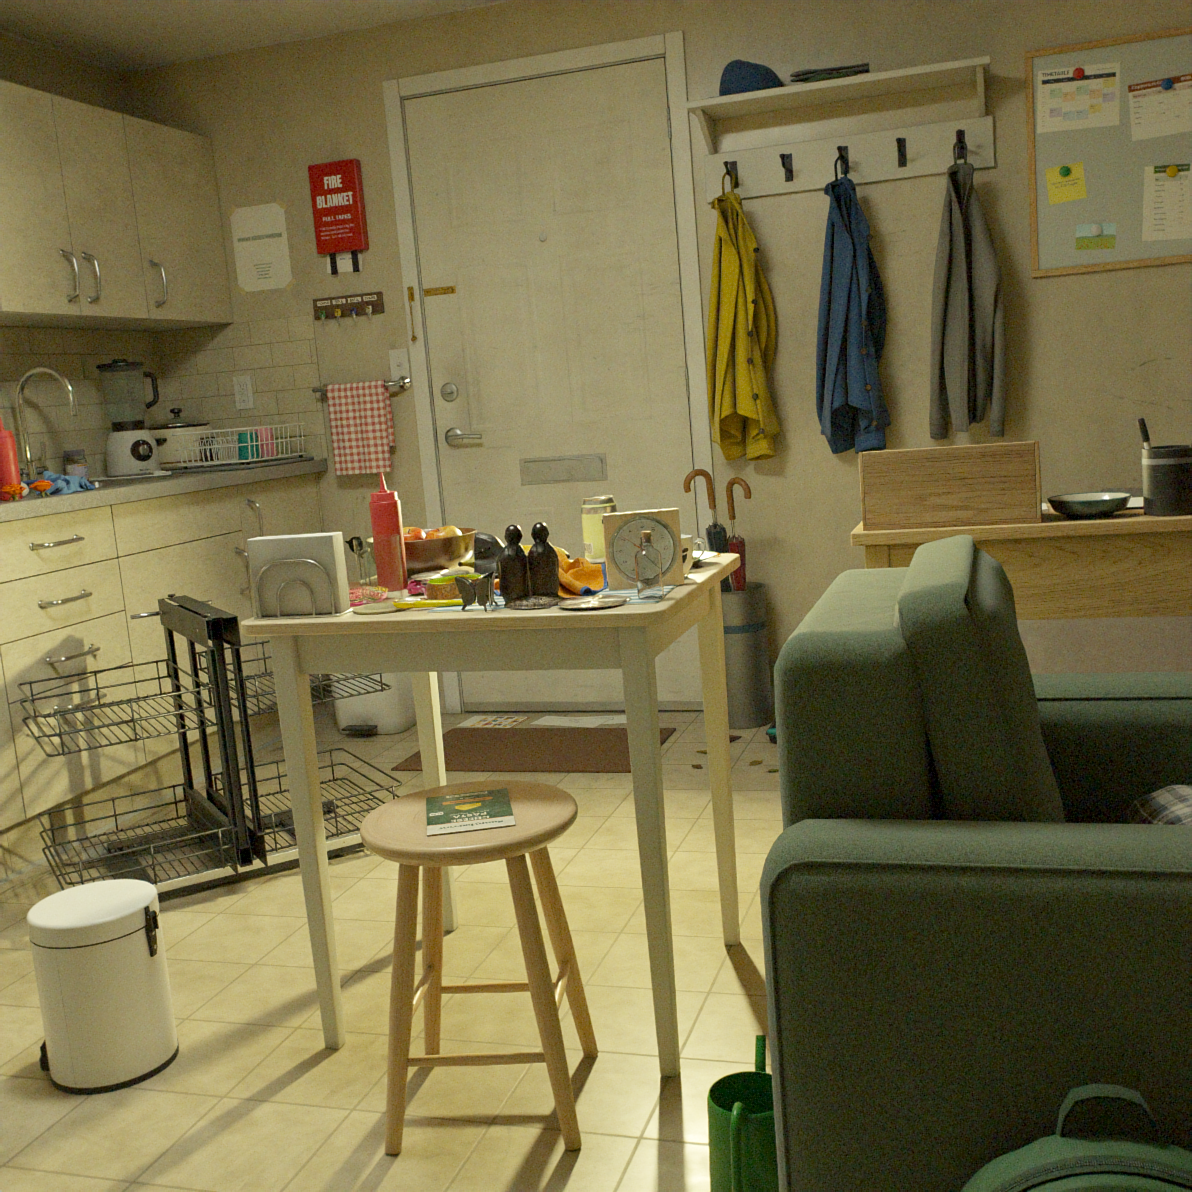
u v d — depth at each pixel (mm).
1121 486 3782
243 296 4518
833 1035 1271
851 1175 1290
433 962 2064
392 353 4383
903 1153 1270
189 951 2660
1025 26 3656
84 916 2105
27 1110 2079
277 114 4368
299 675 2095
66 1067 2115
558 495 4298
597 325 4160
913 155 3780
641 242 4077
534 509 4328
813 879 1262
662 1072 2017
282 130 4372
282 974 2512
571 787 3564
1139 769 1769
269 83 4358
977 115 3731
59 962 2082
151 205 4122
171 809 3670
